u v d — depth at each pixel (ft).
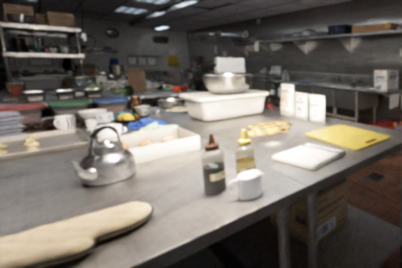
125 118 5.648
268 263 4.517
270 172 3.291
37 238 1.839
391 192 8.680
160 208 2.455
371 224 5.651
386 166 10.875
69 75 15.338
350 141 4.505
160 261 1.884
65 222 2.037
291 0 16.932
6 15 12.284
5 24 11.759
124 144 3.886
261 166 3.476
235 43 24.276
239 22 26.095
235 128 5.437
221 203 2.556
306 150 3.928
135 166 3.194
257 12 21.192
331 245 4.983
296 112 6.449
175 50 34.305
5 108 5.222
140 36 31.414
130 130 5.166
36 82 11.087
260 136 4.878
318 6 18.597
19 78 10.699
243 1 17.404
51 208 2.429
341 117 16.375
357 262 4.565
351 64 17.379
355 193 8.582
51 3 21.053
